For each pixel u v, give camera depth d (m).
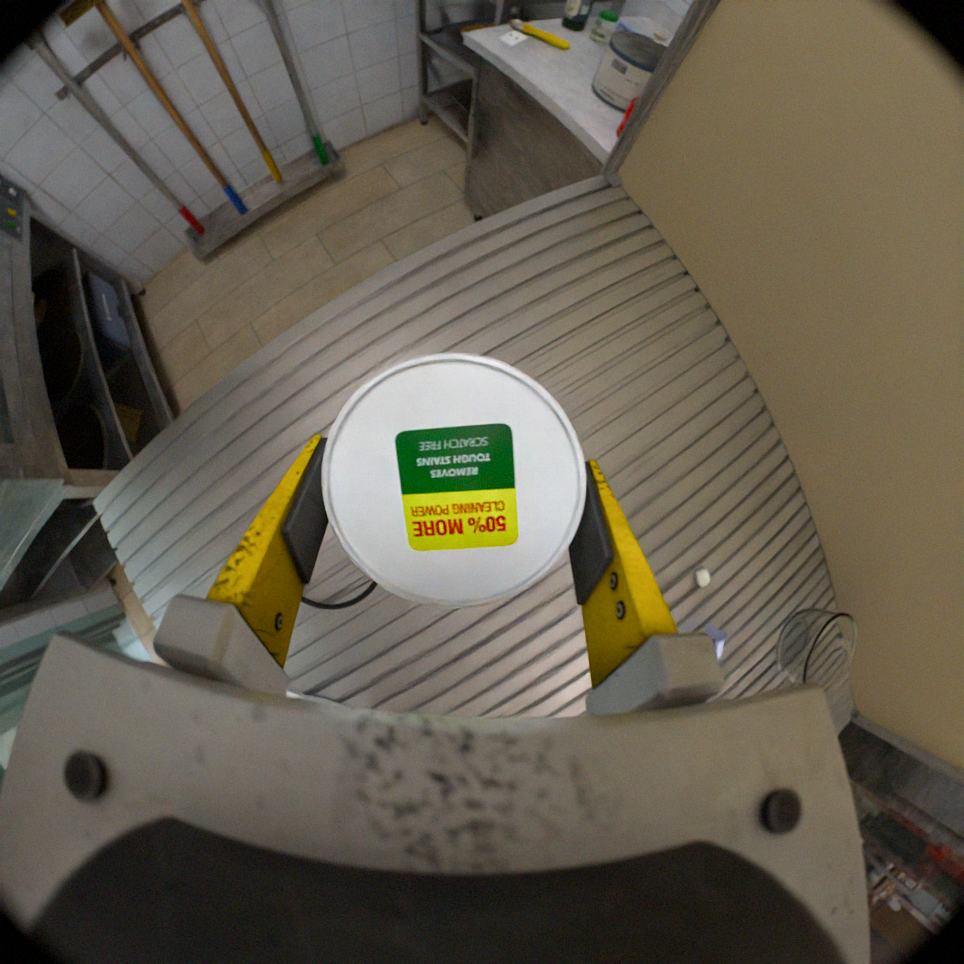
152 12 0.298
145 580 0.501
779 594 0.592
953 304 0.191
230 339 1.366
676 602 0.582
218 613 0.054
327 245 1.392
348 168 1.389
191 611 0.053
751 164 0.326
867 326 0.321
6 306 0.430
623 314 0.558
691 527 0.572
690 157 0.398
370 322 0.539
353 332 0.538
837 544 0.553
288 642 0.081
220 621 0.053
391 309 0.542
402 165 1.409
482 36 0.560
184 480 0.508
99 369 0.839
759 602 0.587
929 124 0.096
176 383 1.347
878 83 0.111
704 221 0.464
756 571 0.585
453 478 0.097
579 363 0.553
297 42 0.724
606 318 0.556
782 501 0.588
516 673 0.554
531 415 0.093
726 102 0.283
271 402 0.518
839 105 0.169
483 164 1.040
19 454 0.427
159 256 1.258
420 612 0.540
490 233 0.547
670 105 0.351
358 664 0.545
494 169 1.014
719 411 0.574
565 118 0.597
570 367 0.552
